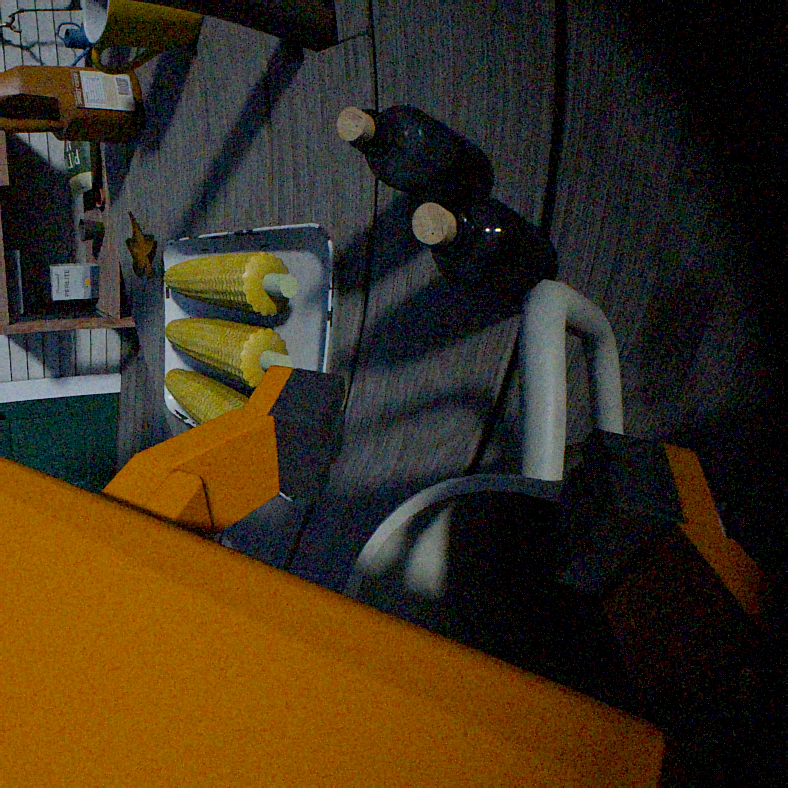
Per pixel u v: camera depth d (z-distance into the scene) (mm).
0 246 1788
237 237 295
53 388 2764
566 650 58
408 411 172
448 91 77
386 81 107
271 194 253
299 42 142
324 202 197
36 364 2687
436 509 76
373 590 93
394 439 186
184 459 58
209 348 329
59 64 1675
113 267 1902
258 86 206
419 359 157
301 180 210
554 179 54
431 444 157
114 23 229
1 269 1847
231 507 65
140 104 390
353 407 221
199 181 343
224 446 58
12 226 2213
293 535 303
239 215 299
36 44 1590
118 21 226
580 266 53
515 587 88
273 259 243
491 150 73
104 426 2966
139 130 430
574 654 55
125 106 390
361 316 201
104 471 3164
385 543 83
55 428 2943
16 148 1962
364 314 200
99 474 3174
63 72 370
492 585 96
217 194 321
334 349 224
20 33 1548
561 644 62
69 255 2331
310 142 186
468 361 124
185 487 54
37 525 51
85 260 2354
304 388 57
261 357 273
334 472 248
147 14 216
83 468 3140
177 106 327
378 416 198
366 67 114
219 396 340
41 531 50
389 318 174
